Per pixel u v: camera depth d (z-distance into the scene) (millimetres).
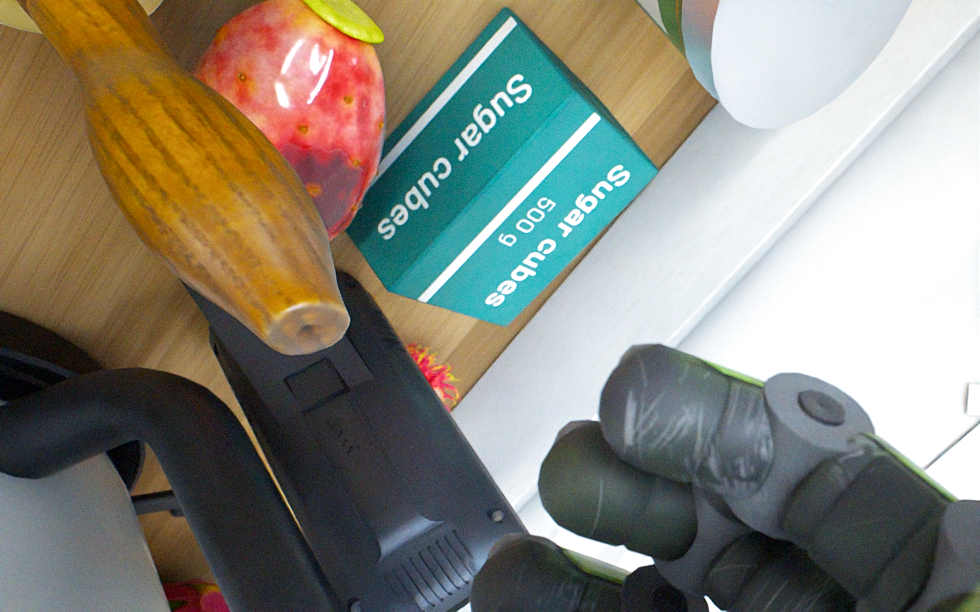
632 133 350
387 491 230
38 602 188
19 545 192
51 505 206
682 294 383
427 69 252
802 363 381
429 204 256
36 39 177
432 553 231
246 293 104
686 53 204
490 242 274
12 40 174
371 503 228
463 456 251
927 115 355
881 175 364
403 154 259
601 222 311
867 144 358
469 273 280
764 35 197
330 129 199
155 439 194
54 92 188
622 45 302
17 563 189
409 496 231
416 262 257
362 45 199
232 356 248
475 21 250
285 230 108
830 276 375
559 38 278
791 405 72
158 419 194
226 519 188
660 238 387
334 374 254
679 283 384
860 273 369
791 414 70
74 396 196
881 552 66
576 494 77
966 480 353
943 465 356
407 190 258
